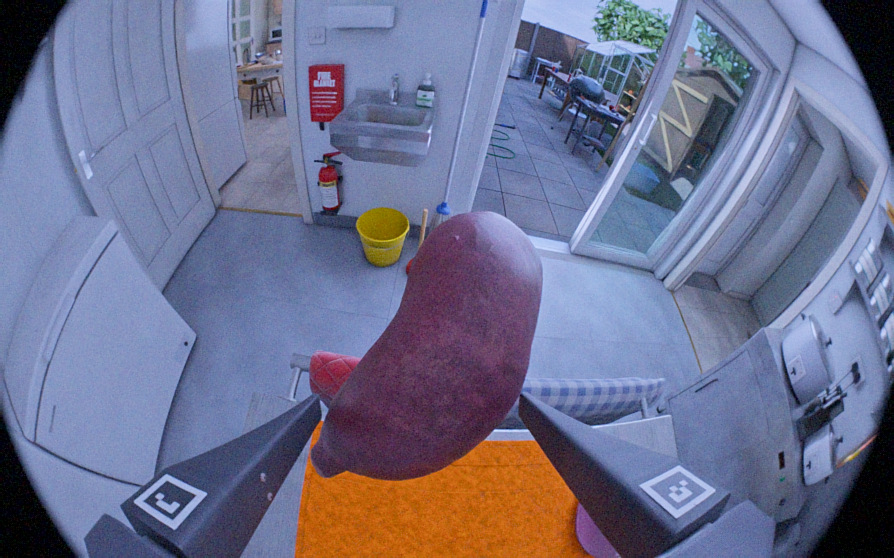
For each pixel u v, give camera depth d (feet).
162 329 2.822
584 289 5.979
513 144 10.497
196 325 3.936
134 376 2.123
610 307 5.754
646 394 1.361
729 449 2.186
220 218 5.700
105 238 1.642
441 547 0.774
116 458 1.329
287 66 3.398
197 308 4.145
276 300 4.640
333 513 0.802
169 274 4.303
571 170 9.964
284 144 8.304
